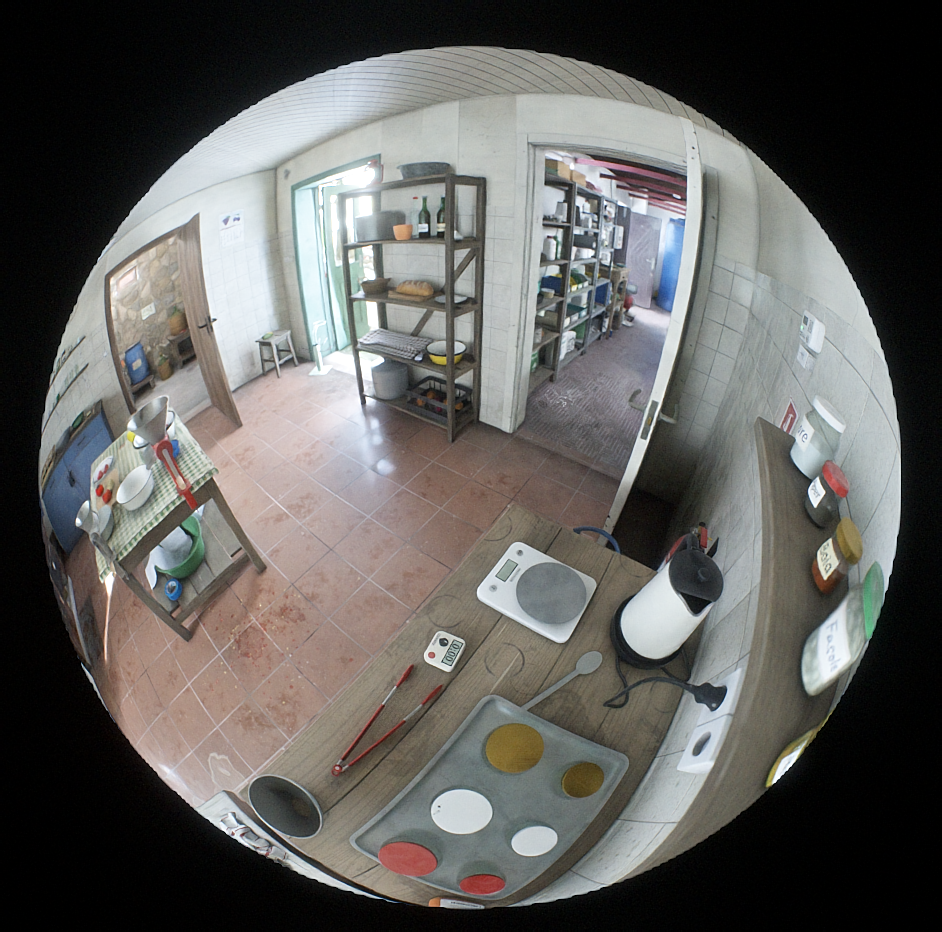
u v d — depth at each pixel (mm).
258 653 1357
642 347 4213
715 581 488
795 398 527
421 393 2738
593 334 4055
